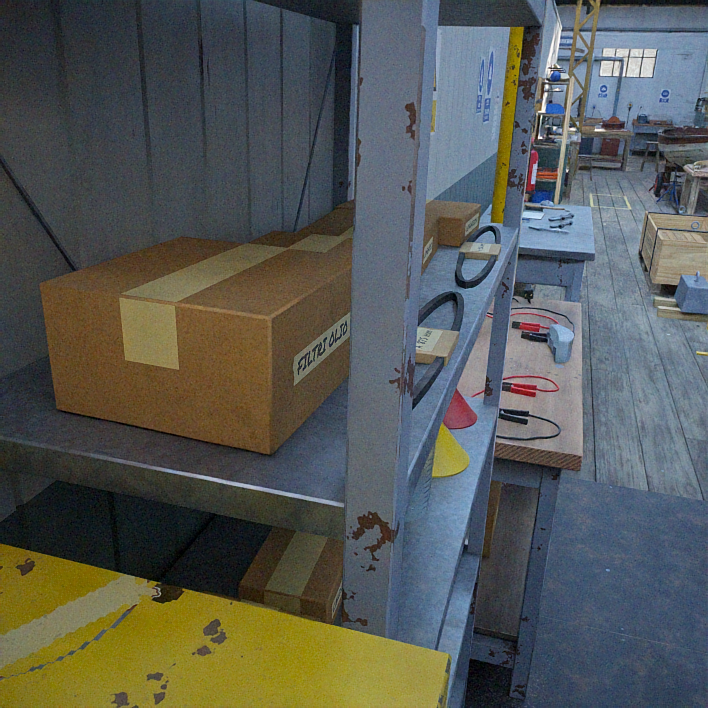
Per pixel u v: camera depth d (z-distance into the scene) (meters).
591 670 2.076
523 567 2.232
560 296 5.995
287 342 0.514
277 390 0.509
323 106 1.354
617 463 3.238
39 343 0.702
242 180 1.094
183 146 0.914
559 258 3.475
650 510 2.881
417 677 0.393
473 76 3.314
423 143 0.380
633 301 5.757
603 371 4.296
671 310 5.332
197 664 0.397
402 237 0.386
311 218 1.419
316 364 0.575
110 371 0.545
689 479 3.124
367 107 0.368
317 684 0.386
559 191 9.615
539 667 2.081
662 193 12.044
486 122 4.009
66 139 0.701
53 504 0.757
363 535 0.463
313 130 1.364
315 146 1.386
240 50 1.030
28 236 0.668
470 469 1.292
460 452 1.303
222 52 0.980
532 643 1.890
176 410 0.535
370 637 0.420
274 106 1.173
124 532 0.901
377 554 0.465
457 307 0.851
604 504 2.912
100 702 0.371
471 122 3.445
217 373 0.510
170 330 0.511
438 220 1.150
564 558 2.568
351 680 0.390
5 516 0.688
